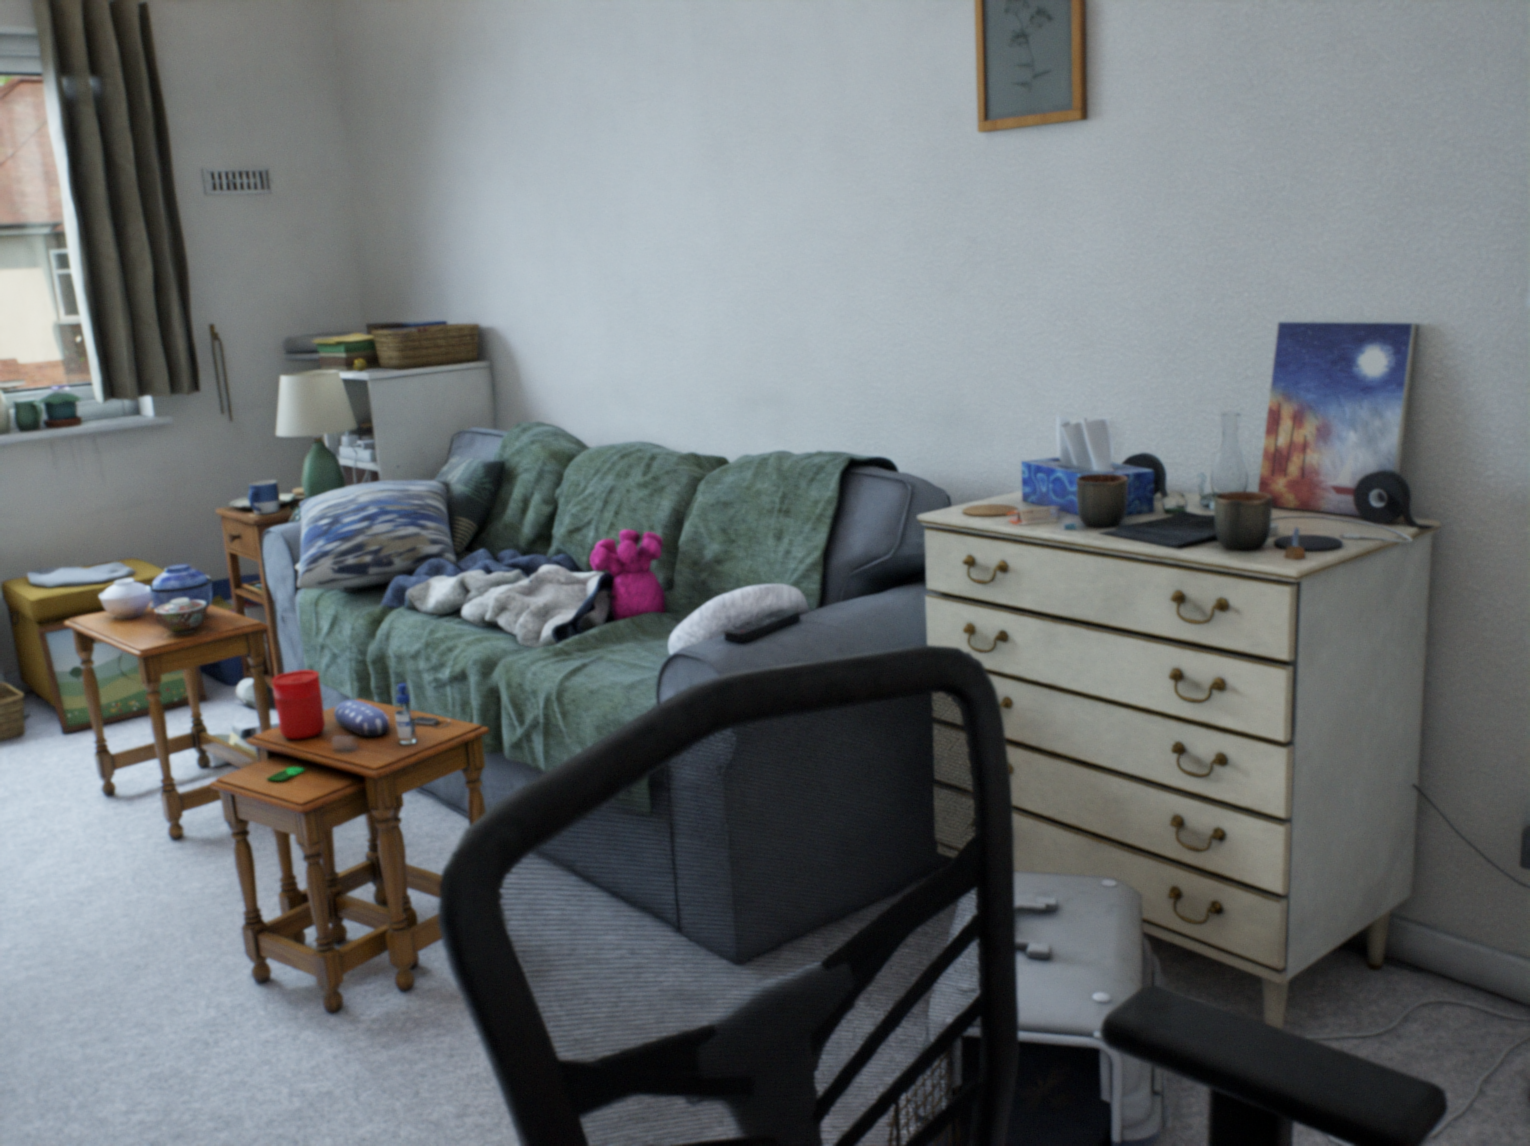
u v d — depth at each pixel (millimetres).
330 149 5095
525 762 3028
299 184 5041
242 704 4417
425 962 2719
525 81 4153
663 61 3648
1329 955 2552
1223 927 2258
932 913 1116
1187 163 2561
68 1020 2574
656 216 3795
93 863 3268
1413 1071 2191
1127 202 2673
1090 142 2710
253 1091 2319
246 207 4933
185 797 3382
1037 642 2437
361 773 2507
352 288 5222
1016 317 2929
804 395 3477
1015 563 2445
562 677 2897
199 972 2727
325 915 2509
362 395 4725
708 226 3636
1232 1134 1098
